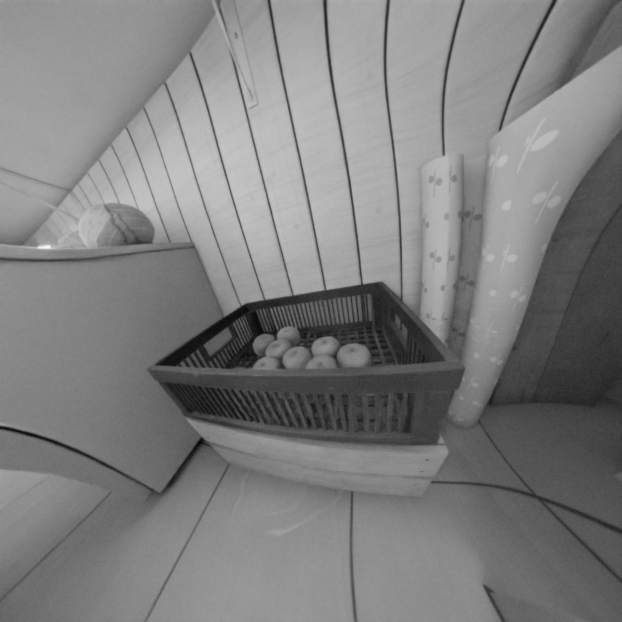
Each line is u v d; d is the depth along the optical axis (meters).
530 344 0.257
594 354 0.234
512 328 0.192
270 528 0.221
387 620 0.148
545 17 0.186
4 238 0.655
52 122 0.320
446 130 0.235
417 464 0.164
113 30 0.240
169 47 0.254
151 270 0.331
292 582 0.171
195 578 0.189
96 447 0.203
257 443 0.227
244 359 0.399
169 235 0.463
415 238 0.328
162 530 0.233
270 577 0.177
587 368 0.243
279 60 0.241
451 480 0.226
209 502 0.267
